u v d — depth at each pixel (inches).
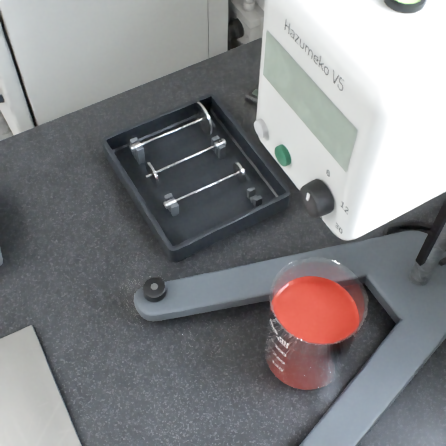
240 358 28.81
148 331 29.48
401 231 32.55
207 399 27.78
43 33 40.30
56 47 41.55
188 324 29.68
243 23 48.36
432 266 27.92
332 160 14.63
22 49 40.36
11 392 27.64
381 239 30.56
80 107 46.34
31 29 39.65
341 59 12.87
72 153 35.12
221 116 35.90
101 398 27.77
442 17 13.36
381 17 13.34
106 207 33.20
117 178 34.22
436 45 12.91
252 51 39.61
